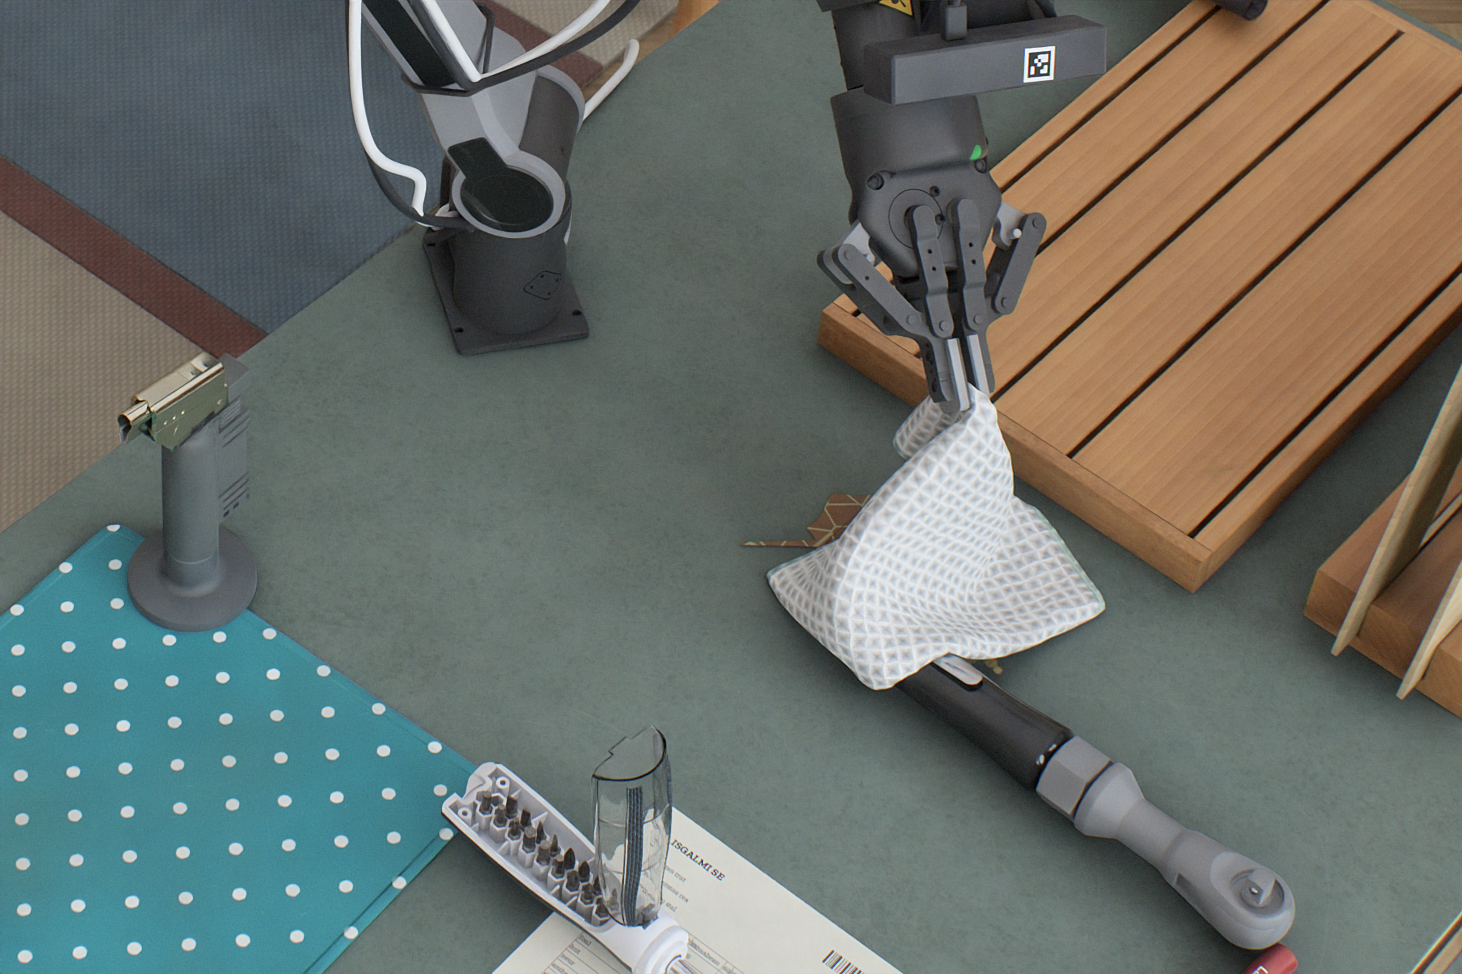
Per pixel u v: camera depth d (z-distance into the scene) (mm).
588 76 3238
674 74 2143
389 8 1825
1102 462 1885
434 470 1900
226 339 2976
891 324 1765
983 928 1697
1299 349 1953
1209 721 1794
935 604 1815
